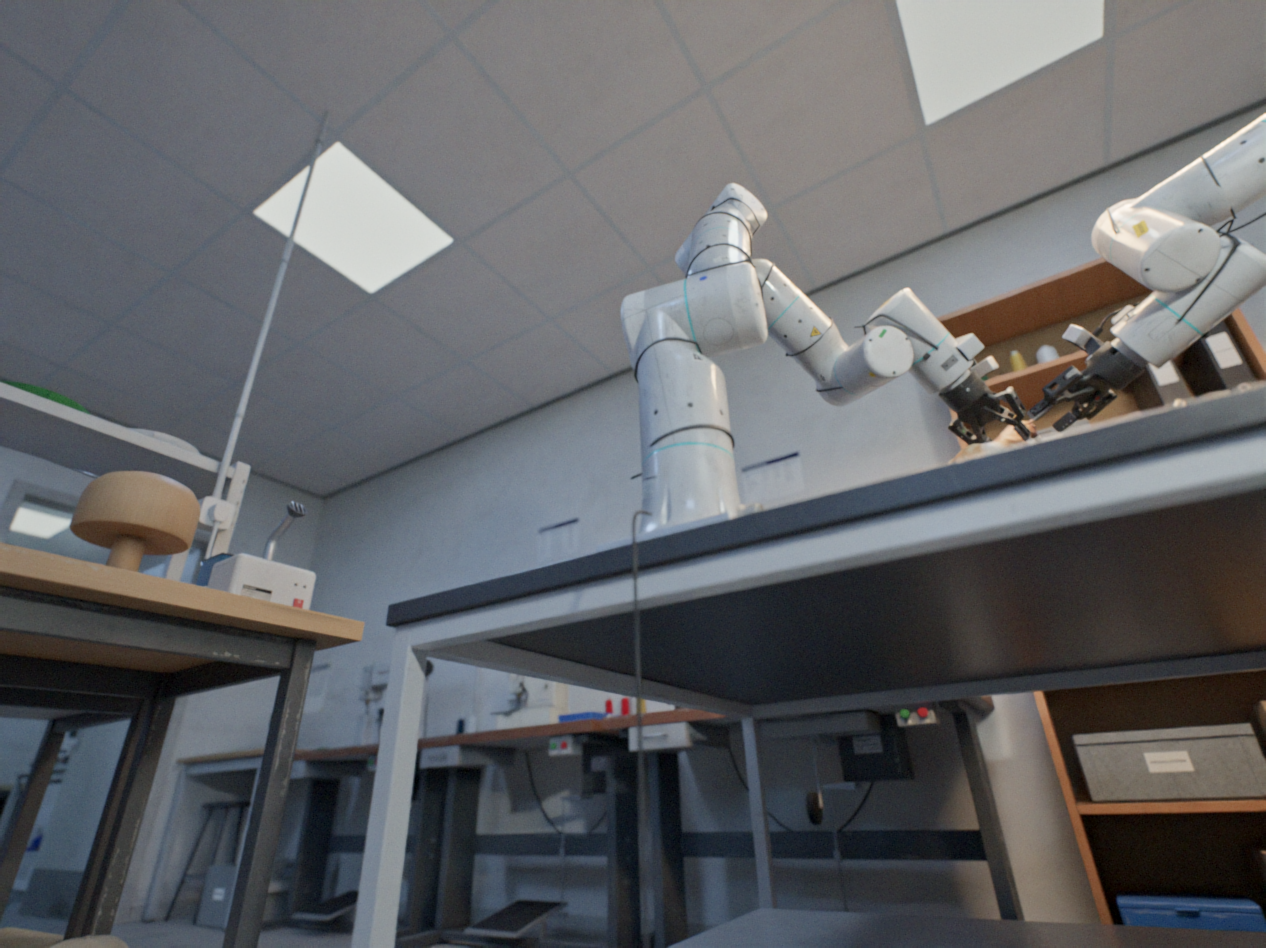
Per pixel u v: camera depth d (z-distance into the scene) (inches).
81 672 54.69
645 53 81.87
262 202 99.96
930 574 30.26
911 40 81.61
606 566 28.72
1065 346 93.56
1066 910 72.14
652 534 28.62
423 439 166.26
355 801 140.98
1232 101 90.38
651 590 27.46
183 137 89.95
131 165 93.53
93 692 55.03
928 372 46.91
